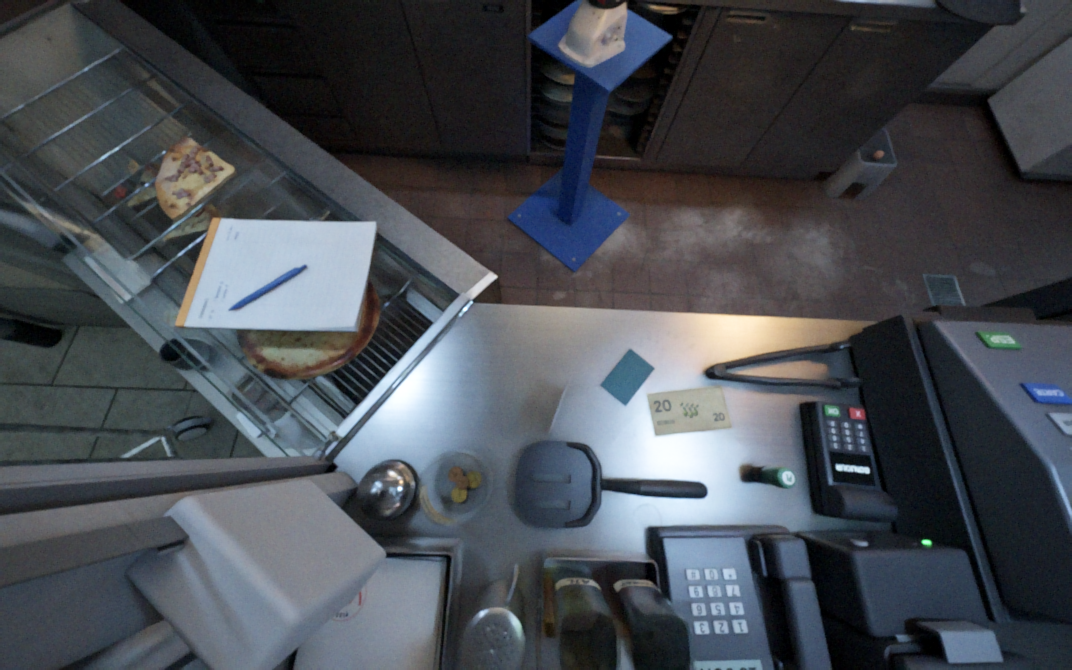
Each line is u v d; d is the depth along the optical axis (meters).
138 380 1.598
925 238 2.007
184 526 0.234
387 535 0.488
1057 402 0.411
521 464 0.506
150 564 0.227
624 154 1.917
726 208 2.018
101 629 0.240
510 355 0.574
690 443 0.542
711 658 0.417
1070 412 0.408
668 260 1.898
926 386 0.480
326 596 0.254
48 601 0.192
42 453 1.491
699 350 0.589
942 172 2.163
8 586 0.152
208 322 0.567
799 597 0.421
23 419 1.529
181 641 0.302
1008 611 0.401
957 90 2.234
